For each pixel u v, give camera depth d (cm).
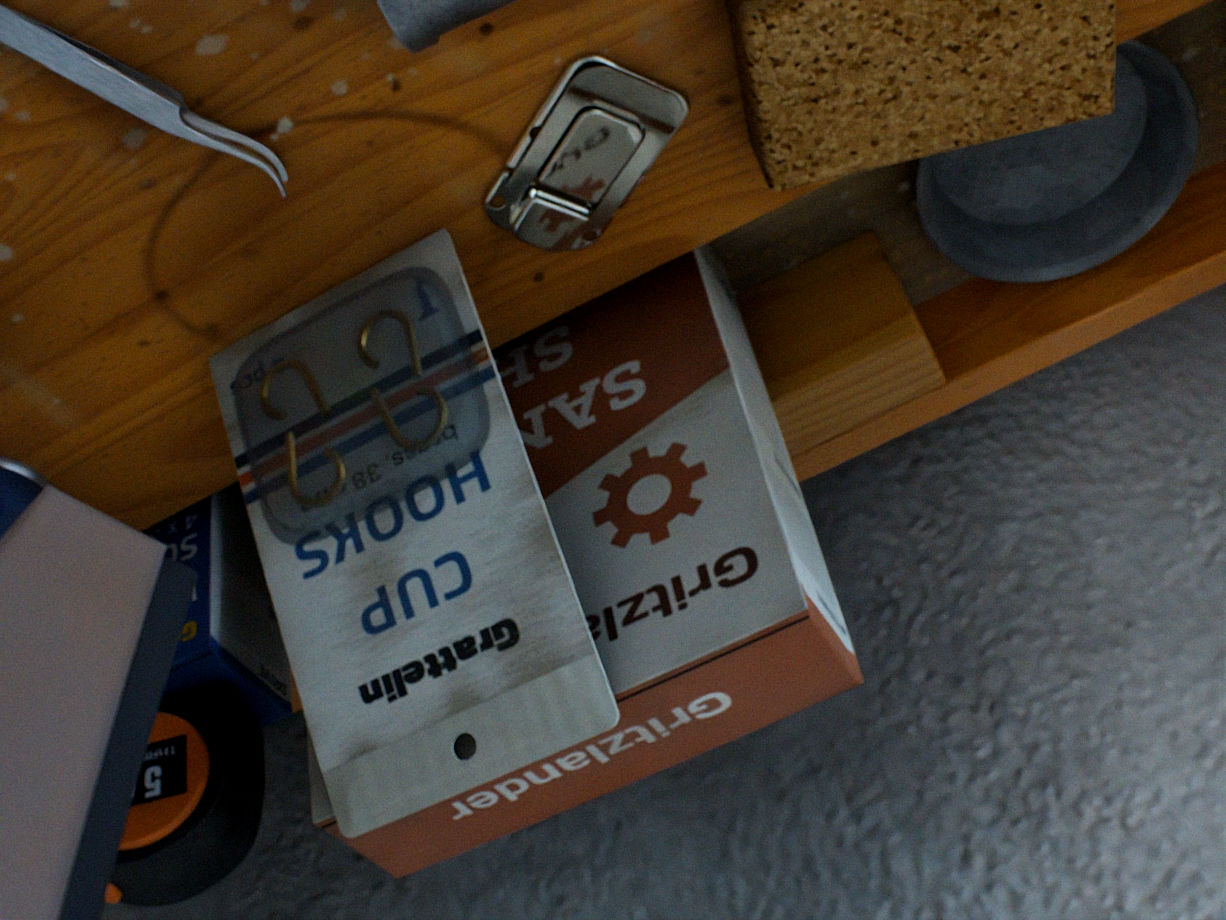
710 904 54.6
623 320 51.6
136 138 43.9
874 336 54.2
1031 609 56.0
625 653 43.5
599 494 47.4
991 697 54.7
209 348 50.1
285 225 47.2
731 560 43.7
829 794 55.3
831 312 55.8
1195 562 54.2
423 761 44.0
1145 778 50.5
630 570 45.1
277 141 45.0
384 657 45.2
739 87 46.7
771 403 54.7
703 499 45.5
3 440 51.1
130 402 51.0
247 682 53.3
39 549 6.6
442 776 43.7
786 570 42.7
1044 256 57.7
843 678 44.3
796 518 46.5
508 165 46.9
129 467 53.1
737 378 48.3
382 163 46.3
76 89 42.4
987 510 59.6
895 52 43.2
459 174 47.1
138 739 6.2
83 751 5.7
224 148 43.6
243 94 43.7
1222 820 48.3
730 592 43.1
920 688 56.4
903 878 51.9
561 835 59.2
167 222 46.3
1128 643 53.5
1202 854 48.0
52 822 5.3
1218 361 58.6
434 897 59.9
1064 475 58.9
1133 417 59.1
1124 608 54.3
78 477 53.0
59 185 44.5
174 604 7.0
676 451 47.0
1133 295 56.3
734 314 54.6
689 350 49.4
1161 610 53.7
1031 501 58.9
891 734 55.7
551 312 51.7
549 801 46.1
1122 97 54.7
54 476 52.7
